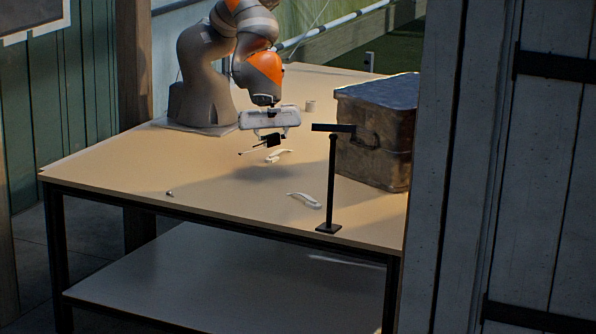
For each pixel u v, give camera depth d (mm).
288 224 3507
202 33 4201
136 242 4775
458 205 2354
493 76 2198
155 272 4253
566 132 2201
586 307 2349
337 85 4975
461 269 2418
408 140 3708
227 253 4430
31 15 4965
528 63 2167
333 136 3316
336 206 3655
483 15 2152
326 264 4358
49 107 5289
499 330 2463
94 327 4271
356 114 3773
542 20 2123
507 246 2365
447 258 2421
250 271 4283
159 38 6034
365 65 6534
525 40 2154
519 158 2268
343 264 4362
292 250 4472
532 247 2342
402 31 8971
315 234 3458
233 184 3816
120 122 4535
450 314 2479
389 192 3782
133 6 4269
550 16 2113
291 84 4972
